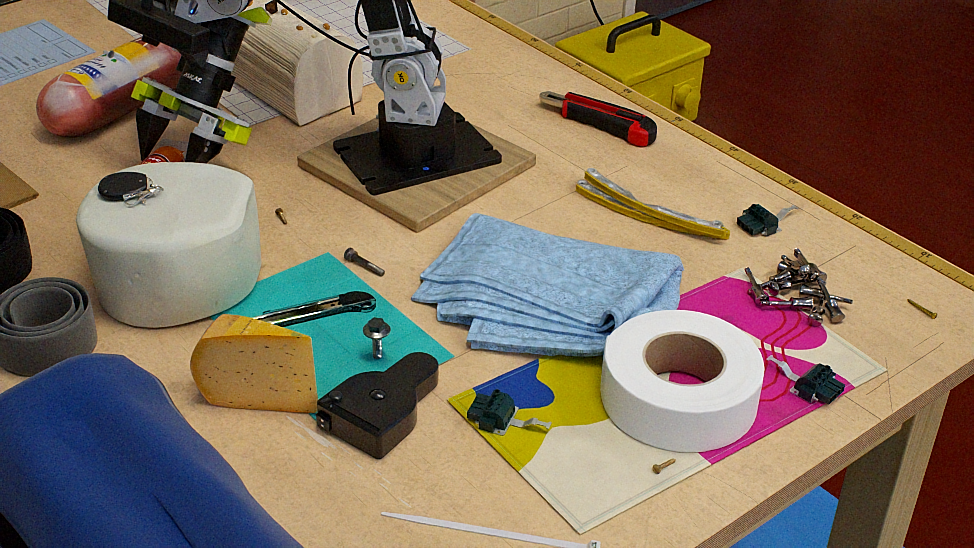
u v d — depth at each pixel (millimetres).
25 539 1146
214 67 1586
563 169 1671
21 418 1192
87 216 1367
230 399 1291
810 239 1553
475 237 1506
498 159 1644
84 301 1381
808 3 4104
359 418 1243
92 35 1954
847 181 3260
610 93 1836
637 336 1310
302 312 1413
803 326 1414
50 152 1683
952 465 2457
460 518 1185
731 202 1615
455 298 1413
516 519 1185
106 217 1365
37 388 1217
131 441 1172
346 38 1732
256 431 1272
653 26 3359
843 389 1324
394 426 1240
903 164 3331
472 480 1224
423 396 1311
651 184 1646
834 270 1504
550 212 1591
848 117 3522
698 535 1173
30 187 1606
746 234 1560
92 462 1175
